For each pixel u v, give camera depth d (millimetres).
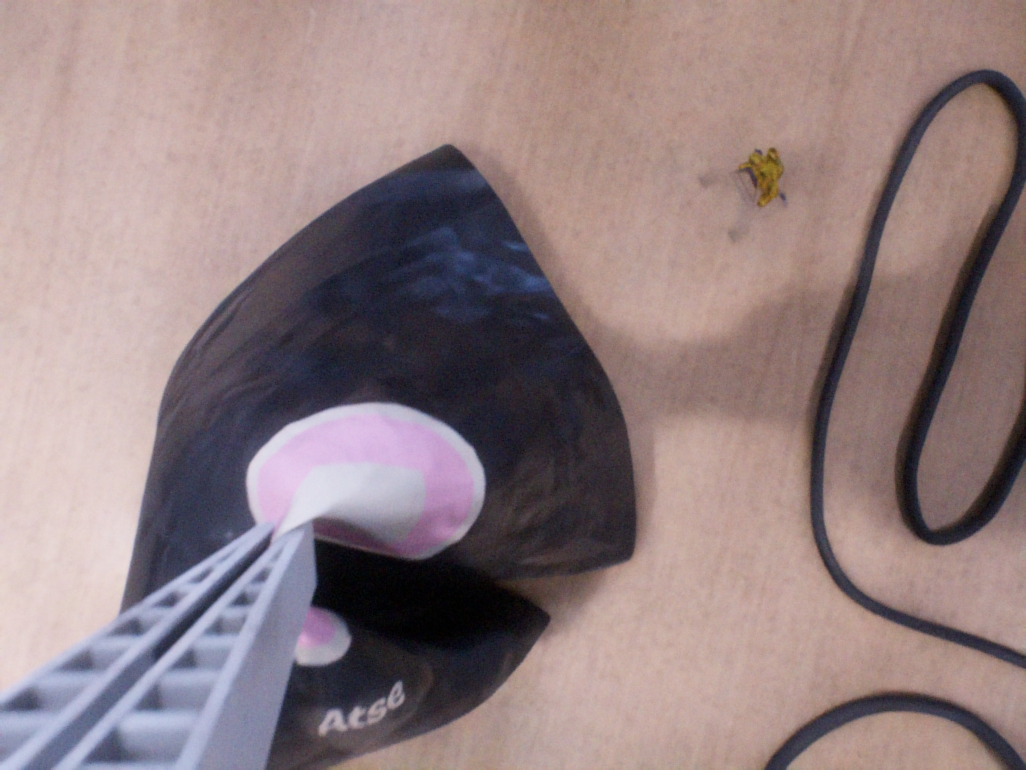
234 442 197
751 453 302
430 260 266
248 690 114
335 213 270
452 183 283
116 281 307
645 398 302
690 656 303
